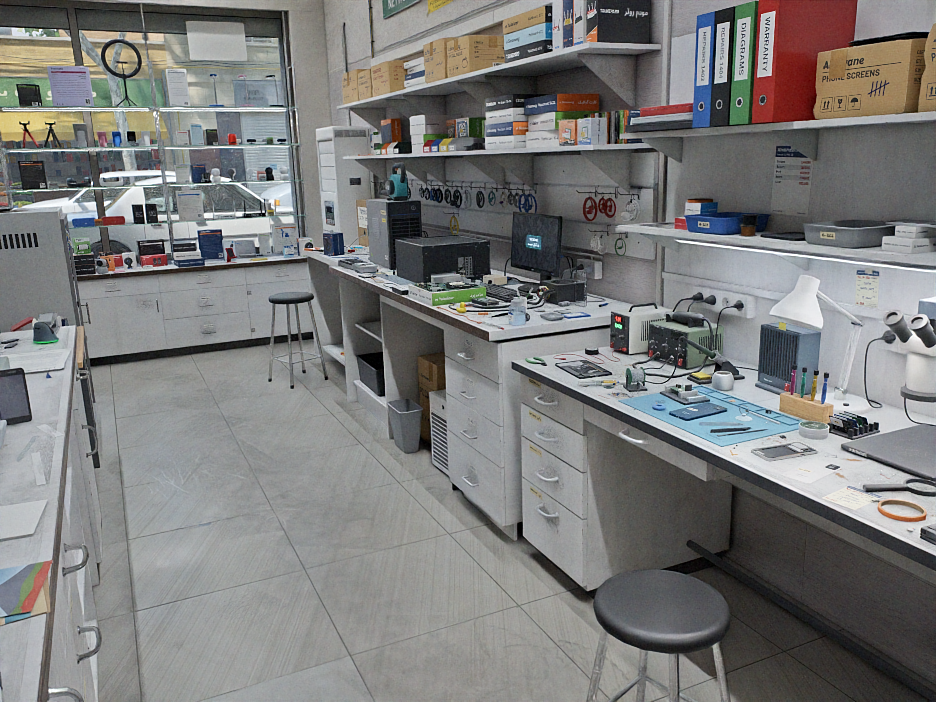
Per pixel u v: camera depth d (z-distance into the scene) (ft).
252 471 12.974
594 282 11.662
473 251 13.218
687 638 5.509
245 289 21.262
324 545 10.409
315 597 9.176
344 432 14.701
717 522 9.412
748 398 7.689
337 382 18.044
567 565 8.966
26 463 5.504
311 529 10.873
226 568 9.904
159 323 20.504
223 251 21.545
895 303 7.185
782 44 6.854
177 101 20.772
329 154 19.899
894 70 6.192
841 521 5.263
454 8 14.751
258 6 21.543
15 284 12.895
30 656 3.326
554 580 9.380
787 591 8.946
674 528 9.131
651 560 9.078
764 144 8.326
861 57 6.423
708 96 7.647
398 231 14.793
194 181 21.382
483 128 13.202
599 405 7.751
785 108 7.017
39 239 12.909
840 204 7.576
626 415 7.354
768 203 8.378
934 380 5.852
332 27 21.786
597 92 10.989
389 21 17.840
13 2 19.406
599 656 6.042
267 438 14.521
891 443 6.288
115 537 10.838
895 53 6.170
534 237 12.060
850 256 6.700
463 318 10.285
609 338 10.286
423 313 11.837
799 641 8.099
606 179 10.951
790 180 8.074
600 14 9.331
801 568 8.710
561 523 8.965
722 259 9.104
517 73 11.928
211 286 20.871
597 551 8.702
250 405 16.528
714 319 9.354
